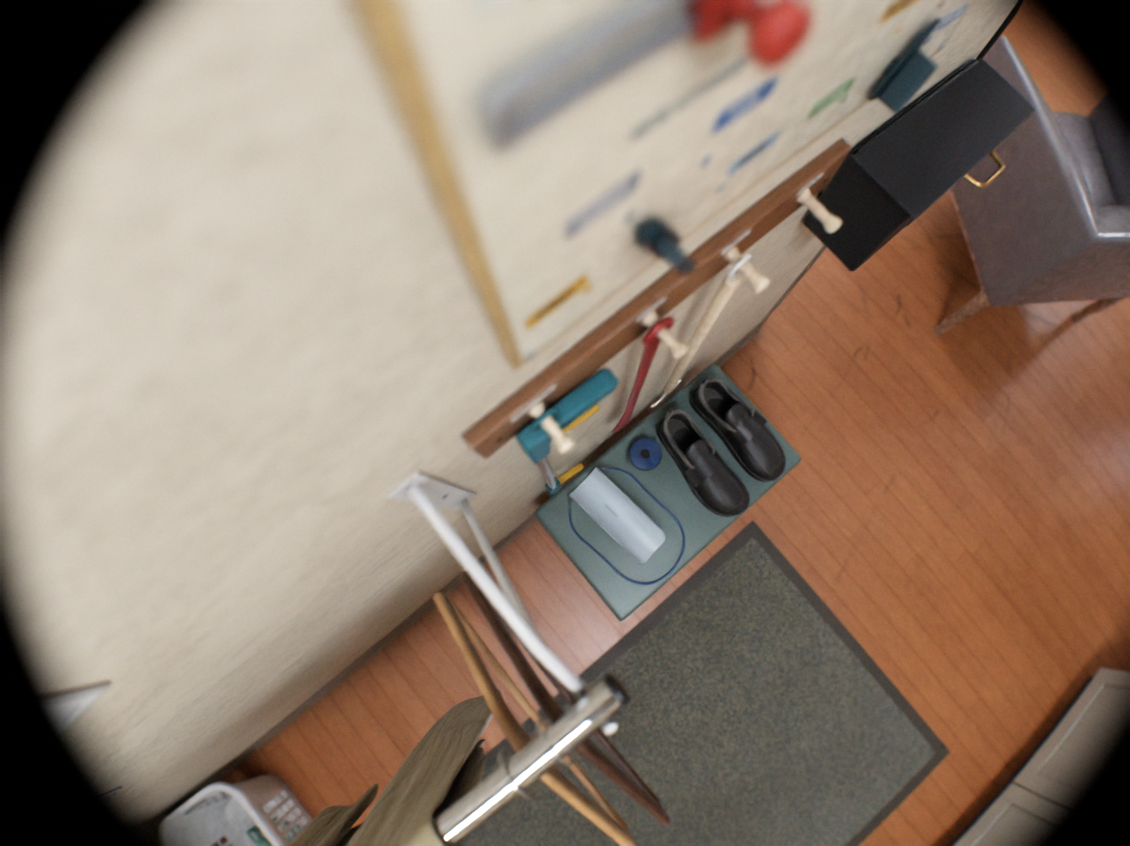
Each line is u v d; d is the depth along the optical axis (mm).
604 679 511
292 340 230
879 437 1794
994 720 1606
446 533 513
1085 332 1890
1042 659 1646
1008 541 1727
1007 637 1662
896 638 1662
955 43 573
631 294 524
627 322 530
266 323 210
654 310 561
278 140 150
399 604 1199
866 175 645
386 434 386
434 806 503
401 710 1602
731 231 552
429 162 180
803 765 1578
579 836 1531
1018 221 1398
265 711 1103
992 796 1552
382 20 124
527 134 188
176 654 431
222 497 290
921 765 1576
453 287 289
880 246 741
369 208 200
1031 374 1850
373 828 561
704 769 1575
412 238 233
